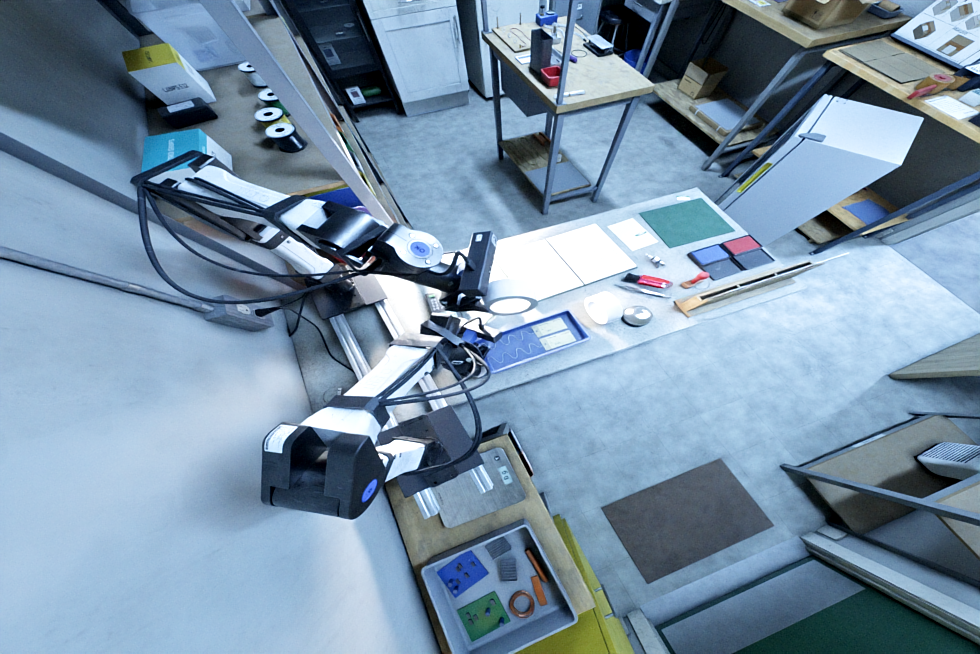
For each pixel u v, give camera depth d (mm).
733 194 1564
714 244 869
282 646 404
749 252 870
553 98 1323
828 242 2017
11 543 258
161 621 315
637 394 1622
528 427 1559
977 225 2062
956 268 1924
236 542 418
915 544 1145
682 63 2593
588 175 2291
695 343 1736
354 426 268
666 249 883
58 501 293
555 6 2137
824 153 1221
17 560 257
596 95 1329
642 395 1619
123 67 726
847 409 1580
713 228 909
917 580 1014
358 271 351
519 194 2219
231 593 383
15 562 255
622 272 849
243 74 775
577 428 1555
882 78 1359
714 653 1052
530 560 741
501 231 2081
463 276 356
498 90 1836
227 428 493
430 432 641
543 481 1458
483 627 689
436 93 2444
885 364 1675
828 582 1170
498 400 1616
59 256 400
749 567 1311
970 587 941
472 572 730
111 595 293
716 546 1342
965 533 909
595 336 774
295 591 458
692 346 1729
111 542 311
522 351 757
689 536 1358
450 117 2589
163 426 409
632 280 822
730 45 2225
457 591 704
